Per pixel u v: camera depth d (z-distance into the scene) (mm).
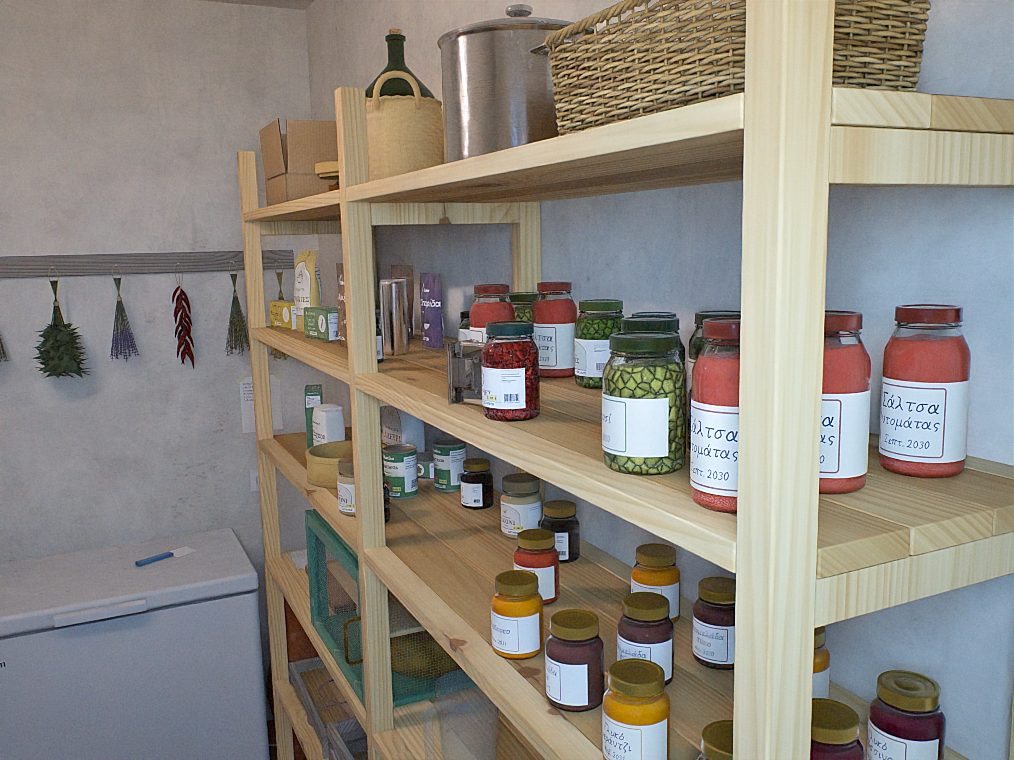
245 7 3102
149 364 3114
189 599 2653
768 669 644
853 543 664
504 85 1208
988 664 917
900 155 640
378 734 1687
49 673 2511
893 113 626
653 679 918
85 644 2543
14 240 2885
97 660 2563
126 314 3061
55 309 2850
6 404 2936
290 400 3349
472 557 1579
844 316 764
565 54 965
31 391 2963
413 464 1951
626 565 1524
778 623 641
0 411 2930
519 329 1121
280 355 3207
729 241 1225
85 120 2931
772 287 606
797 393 620
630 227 1441
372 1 2514
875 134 627
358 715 1775
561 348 1473
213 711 2731
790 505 631
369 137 1732
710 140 692
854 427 772
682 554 1389
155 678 2641
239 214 3182
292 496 3399
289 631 2902
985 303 885
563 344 1473
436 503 1913
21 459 2976
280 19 3158
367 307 1579
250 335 2554
